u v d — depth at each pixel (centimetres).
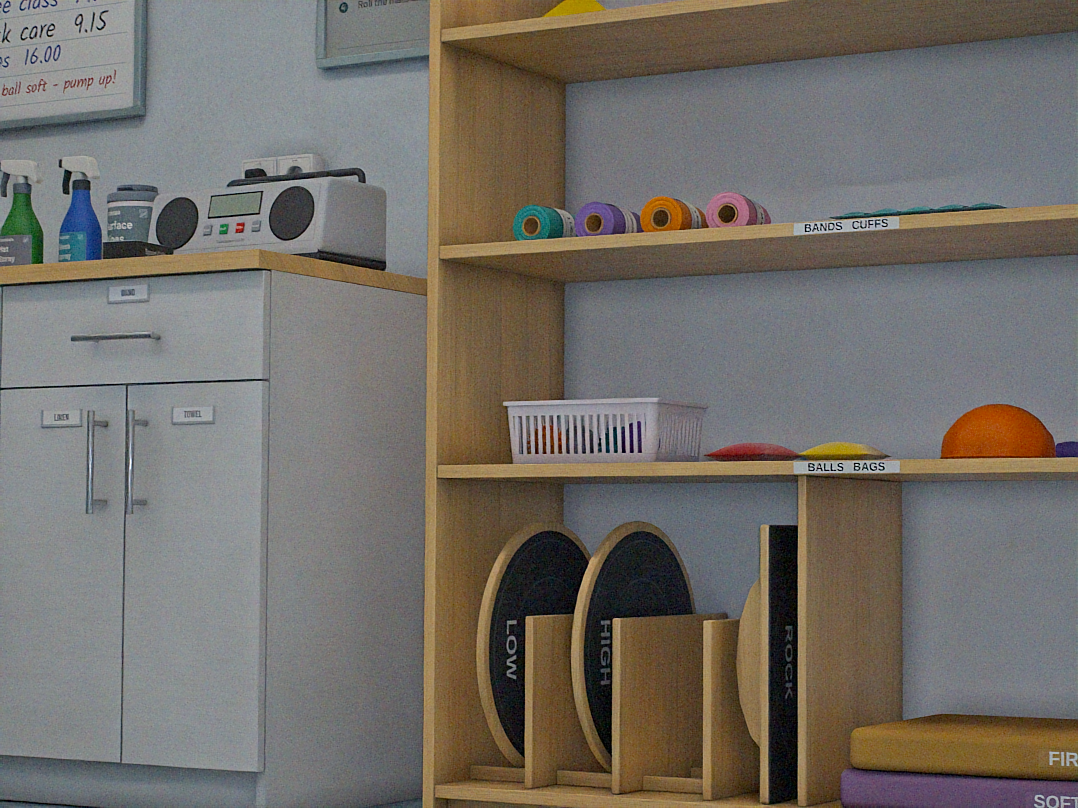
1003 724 344.4
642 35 369.4
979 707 366.7
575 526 403.9
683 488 394.1
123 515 390.9
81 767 397.7
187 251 413.4
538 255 367.9
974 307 370.4
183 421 385.7
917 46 376.2
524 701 374.2
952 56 374.4
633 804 351.1
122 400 392.3
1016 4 346.5
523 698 374.0
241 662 377.3
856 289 380.5
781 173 388.1
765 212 367.4
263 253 379.0
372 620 402.9
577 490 404.1
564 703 372.2
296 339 386.1
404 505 412.2
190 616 382.9
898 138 378.3
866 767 335.1
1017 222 326.7
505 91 391.8
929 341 373.9
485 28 371.1
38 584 399.3
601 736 361.2
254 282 380.0
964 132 372.8
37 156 472.8
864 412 378.7
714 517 390.9
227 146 449.2
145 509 388.7
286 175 423.6
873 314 378.8
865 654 360.3
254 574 377.0
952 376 371.7
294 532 384.4
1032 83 367.7
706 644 349.5
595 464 357.3
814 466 339.4
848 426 379.9
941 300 373.2
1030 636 363.2
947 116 374.3
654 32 367.1
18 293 404.9
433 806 368.2
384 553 406.5
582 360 404.9
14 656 401.1
